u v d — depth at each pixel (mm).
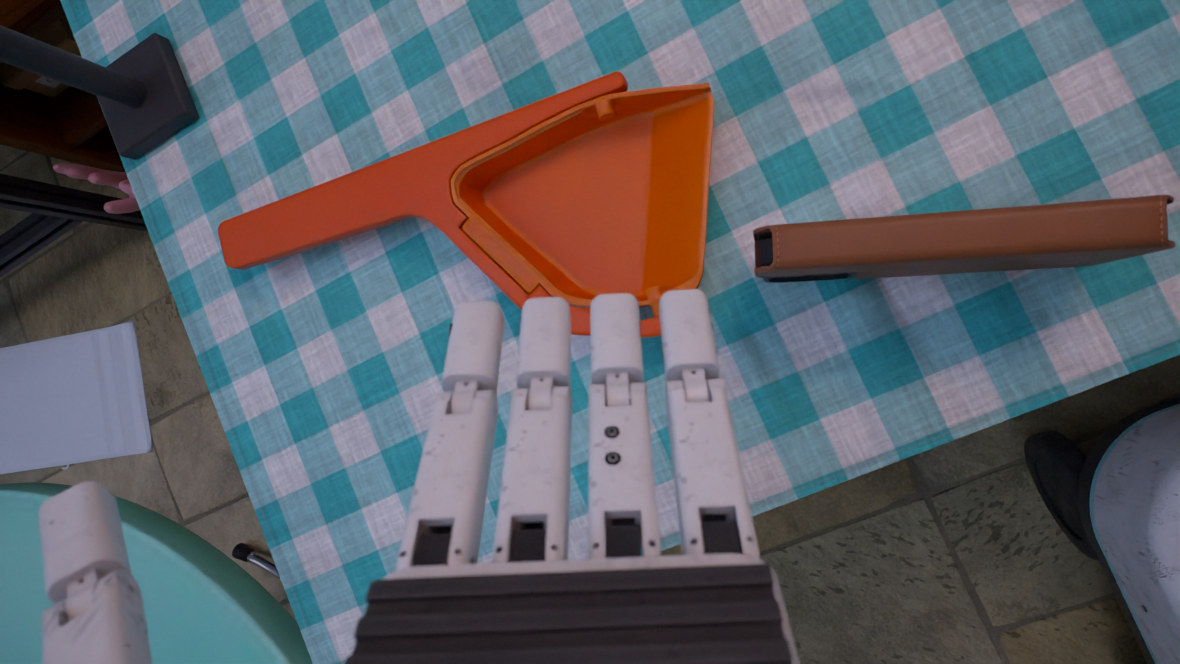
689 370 176
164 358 1459
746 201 354
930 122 331
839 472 344
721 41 356
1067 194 317
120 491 1493
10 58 361
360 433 412
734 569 119
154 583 587
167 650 584
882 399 338
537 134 352
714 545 137
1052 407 1042
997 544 1063
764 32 351
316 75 417
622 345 180
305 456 422
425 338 401
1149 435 769
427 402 401
